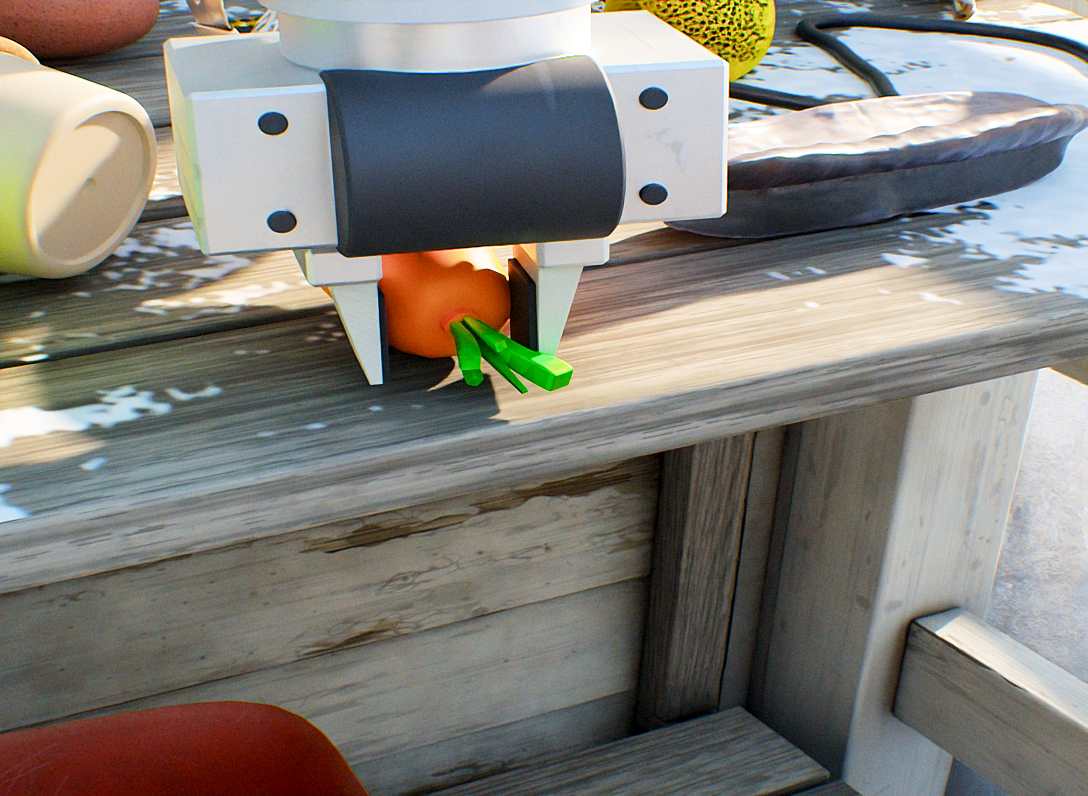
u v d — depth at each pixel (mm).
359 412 508
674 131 472
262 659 1138
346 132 438
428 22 442
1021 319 580
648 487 1225
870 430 1170
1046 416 1415
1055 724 1144
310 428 498
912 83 801
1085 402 1406
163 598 1089
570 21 463
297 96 449
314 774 888
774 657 1313
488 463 507
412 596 1171
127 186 574
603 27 501
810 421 1214
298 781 902
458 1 440
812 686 1287
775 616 1300
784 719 1323
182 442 489
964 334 570
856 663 1241
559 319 511
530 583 1211
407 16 441
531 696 1262
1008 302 591
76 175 548
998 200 674
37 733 884
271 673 1160
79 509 457
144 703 1126
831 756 1290
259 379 523
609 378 532
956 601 1245
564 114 447
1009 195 679
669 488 1208
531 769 1209
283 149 454
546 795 1185
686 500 1196
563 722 1301
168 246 608
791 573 1273
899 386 566
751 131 631
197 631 1108
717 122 473
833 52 829
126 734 898
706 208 483
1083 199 678
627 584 1266
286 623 1135
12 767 882
